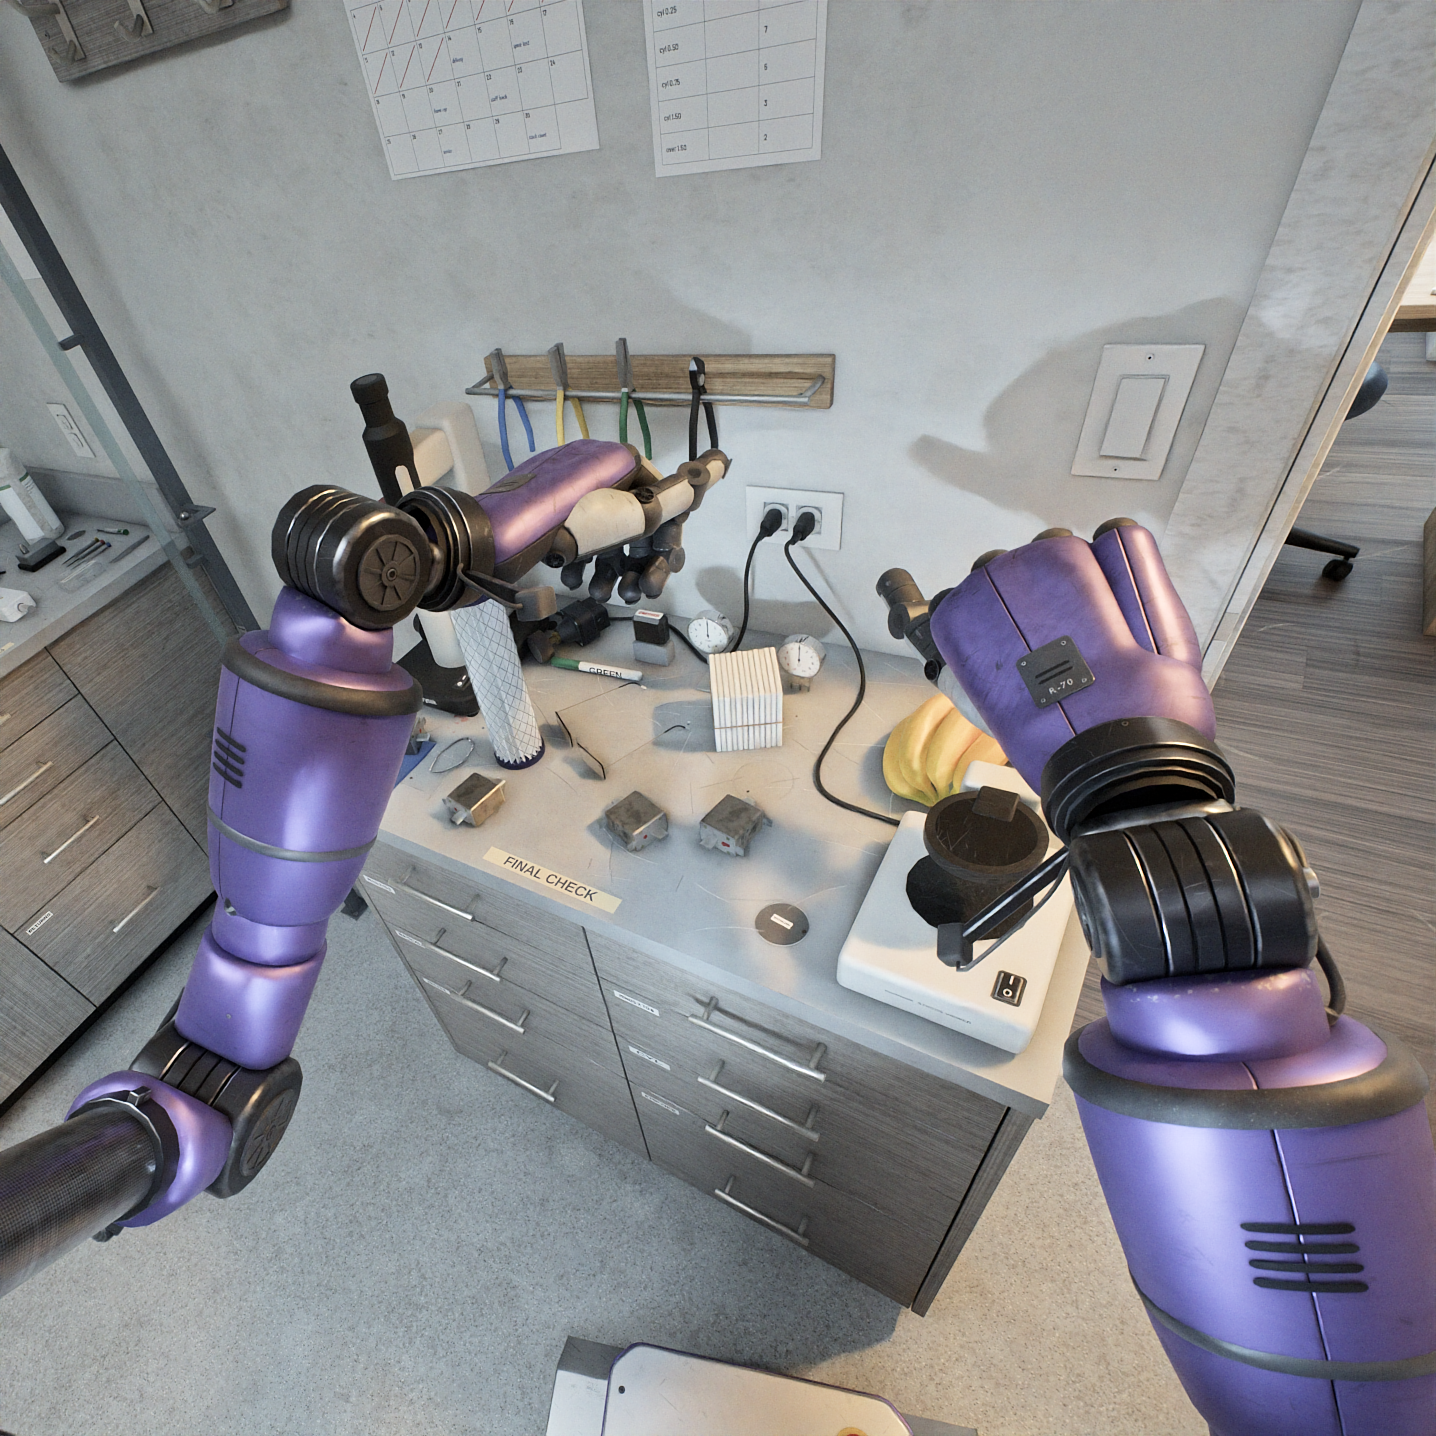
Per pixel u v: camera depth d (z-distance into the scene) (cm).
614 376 94.6
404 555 54.4
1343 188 55.2
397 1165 162.7
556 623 120.5
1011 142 63.5
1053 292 68.4
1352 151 53.9
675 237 81.8
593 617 112.6
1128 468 73.7
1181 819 42.2
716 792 91.6
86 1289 159.2
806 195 73.3
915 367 78.0
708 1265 139.2
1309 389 63.2
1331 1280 35.9
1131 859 40.9
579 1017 112.3
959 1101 73.2
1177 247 62.5
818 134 69.7
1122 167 61.2
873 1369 125.0
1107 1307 124.0
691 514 103.3
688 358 88.4
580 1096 138.7
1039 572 53.6
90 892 184.4
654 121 75.7
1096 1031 45.6
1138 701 47.4
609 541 65.6
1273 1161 36.3
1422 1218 35.5
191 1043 66.5
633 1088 120.5
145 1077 59.2
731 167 74.9
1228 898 38.4
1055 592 52.6
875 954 68.7
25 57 111.7
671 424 96.2
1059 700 50.6
